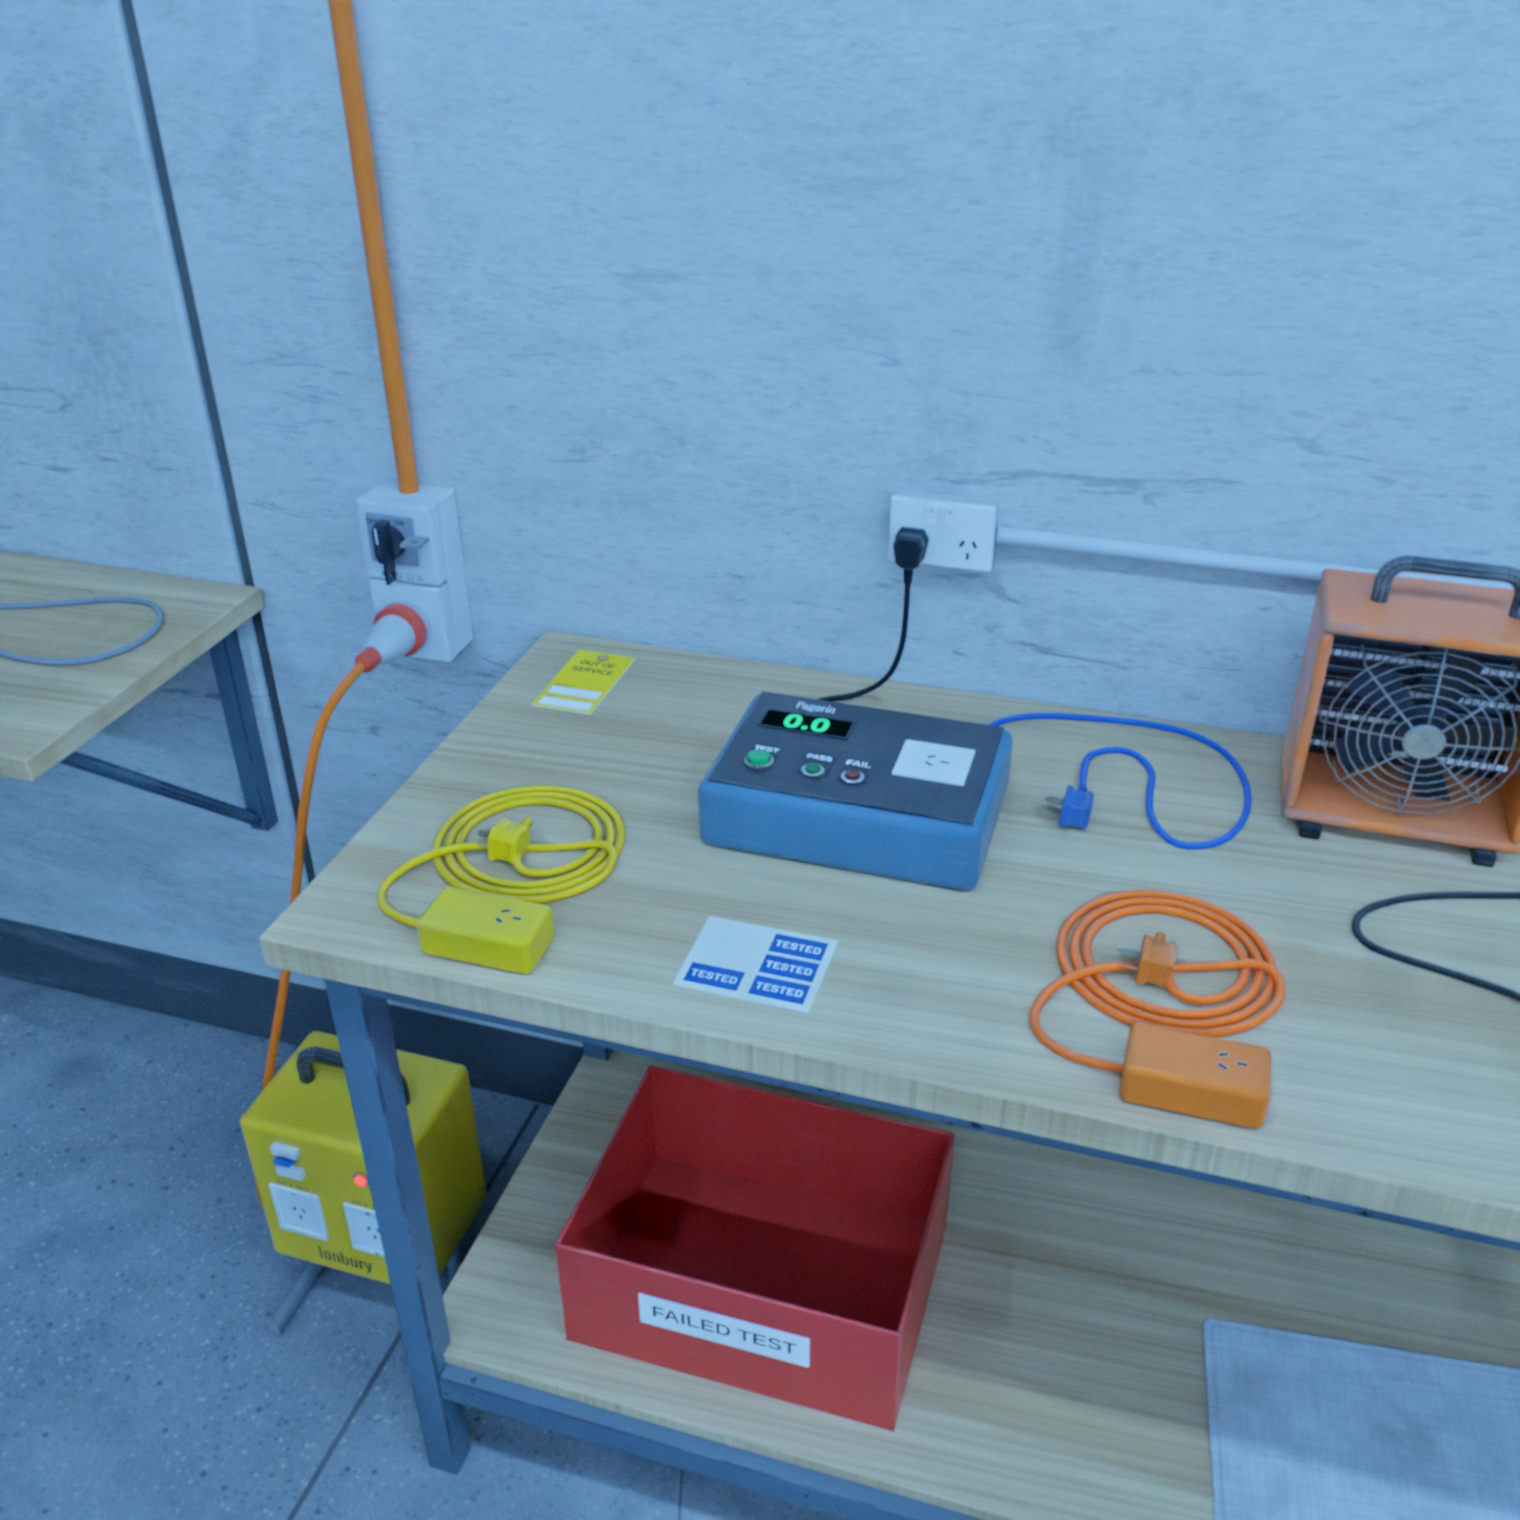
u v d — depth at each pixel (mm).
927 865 1386
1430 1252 1842
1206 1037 1169
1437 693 1355
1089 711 1679
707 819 1439
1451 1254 1840
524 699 1715
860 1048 1219
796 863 1438
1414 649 1458
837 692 1721
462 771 1585
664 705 1700
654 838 1476
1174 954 1267
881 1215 1895
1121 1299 1788
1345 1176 1105
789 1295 1793
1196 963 1293
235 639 2039
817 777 1424
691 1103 1905
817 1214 1898
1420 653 1350
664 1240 1865
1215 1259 1837
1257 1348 1726
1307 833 1460
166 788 1954
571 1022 1279
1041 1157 1980
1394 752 1395
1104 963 1282
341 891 1407
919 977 1294
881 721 1513
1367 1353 1719
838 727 1500
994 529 1590
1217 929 1336
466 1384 1720
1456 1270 1819
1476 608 1371
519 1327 1764
